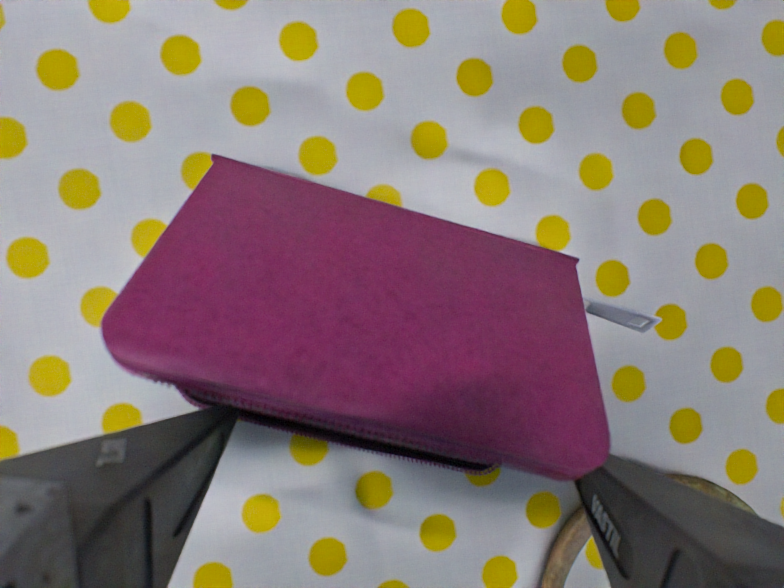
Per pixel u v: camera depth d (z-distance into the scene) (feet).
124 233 0.432
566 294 0.373
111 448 0.260
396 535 0.459
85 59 0.427
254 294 0.298
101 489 0.212
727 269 0.488
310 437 0.430
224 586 0.444
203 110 0.437
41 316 0.426
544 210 0.469
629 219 0.477
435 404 0.278
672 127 0.480
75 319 0.429
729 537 0.235
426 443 0.275
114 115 0.430
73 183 0.427
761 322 0.492
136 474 0.232
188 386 0.262
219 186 0.356
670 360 0.483
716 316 0.487
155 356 0.255
